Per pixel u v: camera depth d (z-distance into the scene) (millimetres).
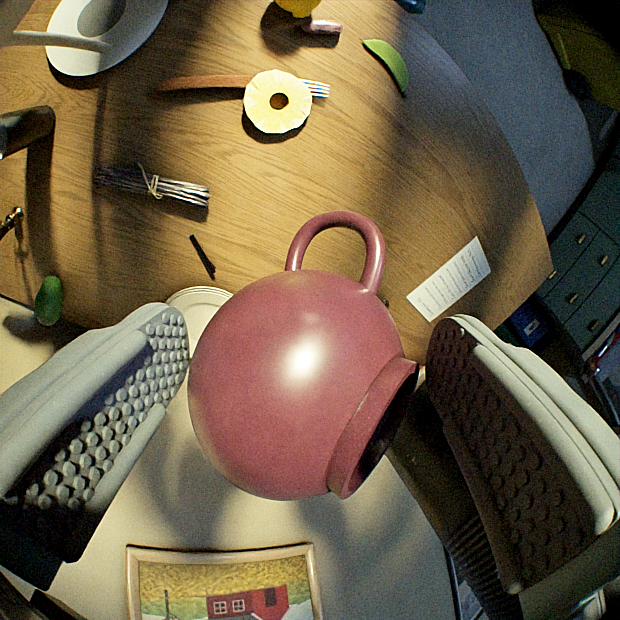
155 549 323
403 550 560
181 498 422
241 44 193
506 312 622
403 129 285
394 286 505
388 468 777
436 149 304
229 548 395
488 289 540
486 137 276
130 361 51
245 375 60
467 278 504
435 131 283
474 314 606
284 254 429
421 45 184
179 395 576
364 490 665
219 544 392
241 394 59
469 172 328
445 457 90
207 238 390
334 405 59
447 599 447
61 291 387
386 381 64
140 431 54
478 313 605
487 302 576
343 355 61
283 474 60
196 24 161
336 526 541
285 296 68
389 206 378
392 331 77
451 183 346
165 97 228
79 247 354
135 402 55
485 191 352
